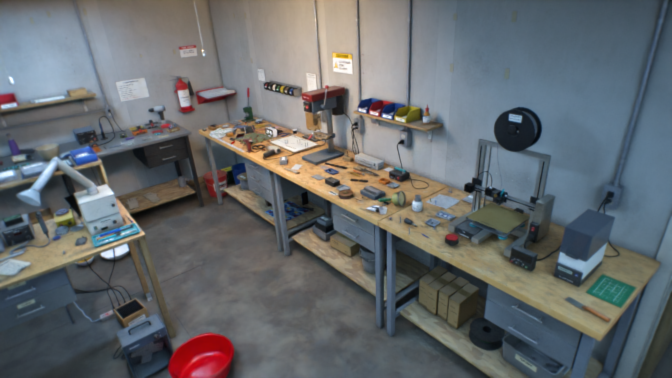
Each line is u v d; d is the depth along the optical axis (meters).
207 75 4.916
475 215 2.170
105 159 4.494
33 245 2.425
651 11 1.634
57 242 2.454
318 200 4.165
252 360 2.640
